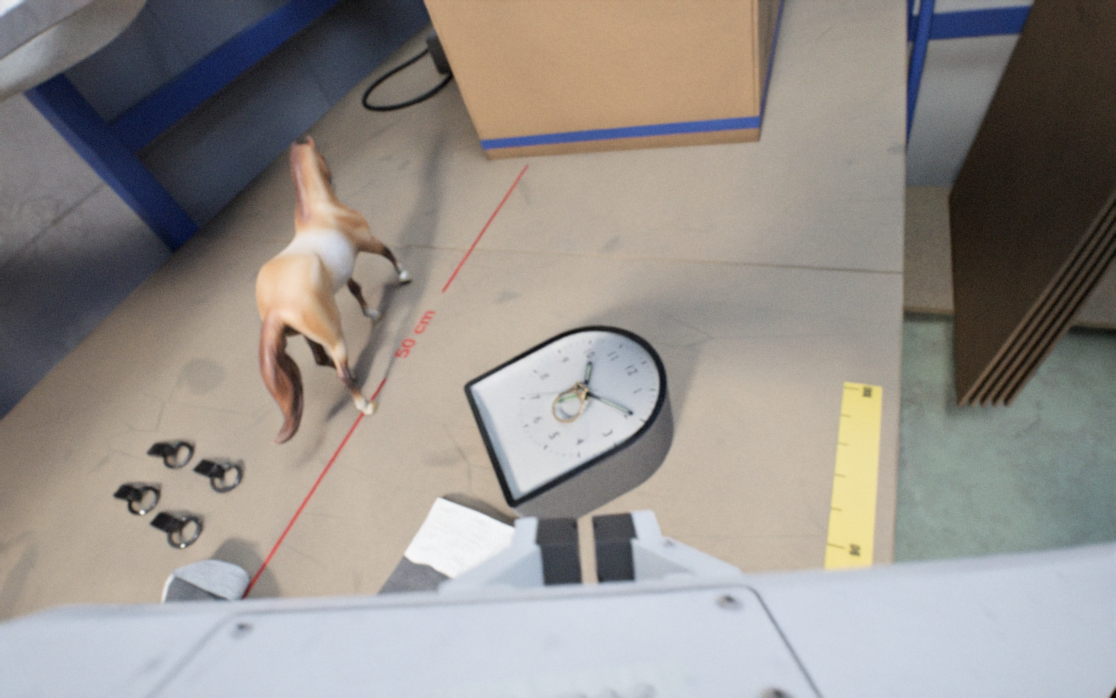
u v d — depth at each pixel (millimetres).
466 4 511
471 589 98
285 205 735
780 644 65
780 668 61
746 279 411
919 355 1297
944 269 1340
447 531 335
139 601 377
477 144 685
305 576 353
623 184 537
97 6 404
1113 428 1067
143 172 702
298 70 953
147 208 712
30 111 634
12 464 532
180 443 464
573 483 294
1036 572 73
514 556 111
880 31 590
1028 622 64
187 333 594
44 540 446
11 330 644
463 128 728
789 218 440
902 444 1175
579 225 514
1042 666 56
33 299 661
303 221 408
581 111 558
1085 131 805
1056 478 1043
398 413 424
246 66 812
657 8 459
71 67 665
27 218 646
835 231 416
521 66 541
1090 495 1006
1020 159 1041
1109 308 1149
